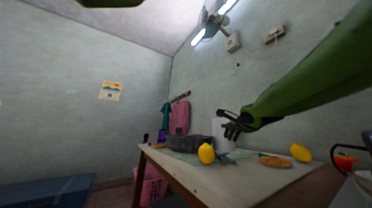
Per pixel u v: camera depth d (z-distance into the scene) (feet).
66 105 4.649
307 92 0.412
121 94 5.863
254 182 0.811
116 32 6.369
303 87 0.416
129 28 6.102
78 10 5.207
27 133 3.924
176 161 1.303
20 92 4.109
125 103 5.839
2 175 3.448
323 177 0.986
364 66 0.273
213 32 3.106
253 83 2.501
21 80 4.205
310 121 1.620
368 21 0.245
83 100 4.983
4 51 4.193
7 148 3.630
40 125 4.130
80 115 4.786
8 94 3.953
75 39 5.499
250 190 0.707
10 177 3.508
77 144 4.487
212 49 4.210
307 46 1.849
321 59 0.338
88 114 4.933
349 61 0.289
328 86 0.360
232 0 3.597
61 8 5.132
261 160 1.255
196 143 1.665
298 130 1.704
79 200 2.882
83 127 4.726
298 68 0.437
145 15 5.388
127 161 5.174
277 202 0.632
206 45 4.659
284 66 2.063
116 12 5.270
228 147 1.904
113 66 6.058
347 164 1.104
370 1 0.247
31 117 4.074
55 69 4.794
